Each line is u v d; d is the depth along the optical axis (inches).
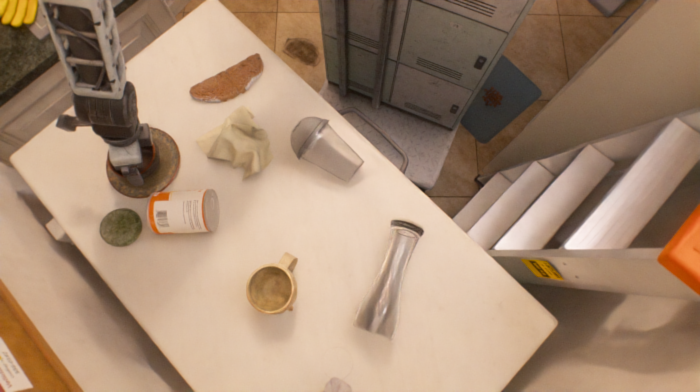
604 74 36.84
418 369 30.50
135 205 33.63
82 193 33.89
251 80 35.66
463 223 57.43
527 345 30.88
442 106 57.58
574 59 74.43
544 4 77.34
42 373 22.67
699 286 18.63
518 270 34.68
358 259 32.51
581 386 28.04
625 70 34.89
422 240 32.86
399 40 47.77
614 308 32.51
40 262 32.03
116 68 23.40
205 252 32.67
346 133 35.12
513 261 34.11
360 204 33.60
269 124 35.35
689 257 18.66
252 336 31.10
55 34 19.14
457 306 31.60
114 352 30.88
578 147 42.08
